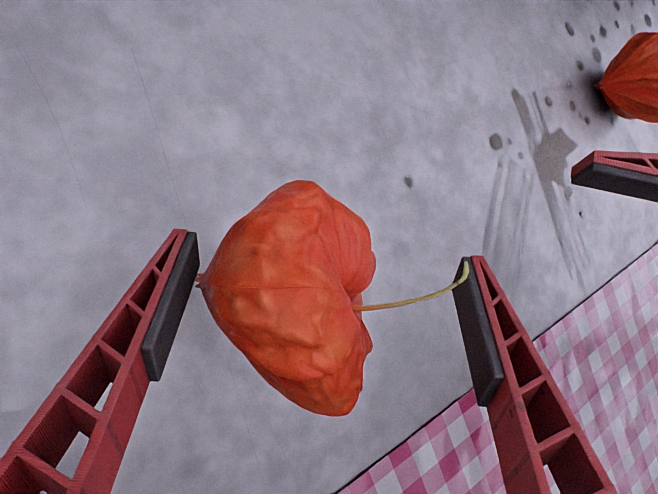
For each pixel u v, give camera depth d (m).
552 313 0.233
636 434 0.255
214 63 0.161
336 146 0.182
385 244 0.188
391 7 0.203
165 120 0.151
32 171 0.132
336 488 0.167
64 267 0.133
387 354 0.183
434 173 0.205
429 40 0.212
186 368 0.146
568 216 0.247
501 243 0.220
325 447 0.166
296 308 0.085
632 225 0.277
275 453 0.157
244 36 0.168
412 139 0.201
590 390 0.239
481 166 0.219
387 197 0.191
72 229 0.135
